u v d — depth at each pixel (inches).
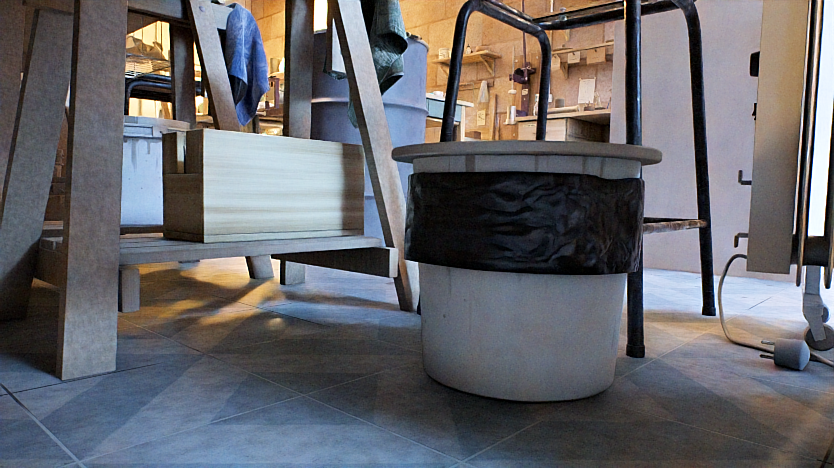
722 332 37.40
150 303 43.05
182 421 21.28
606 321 24.38
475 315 23.88
